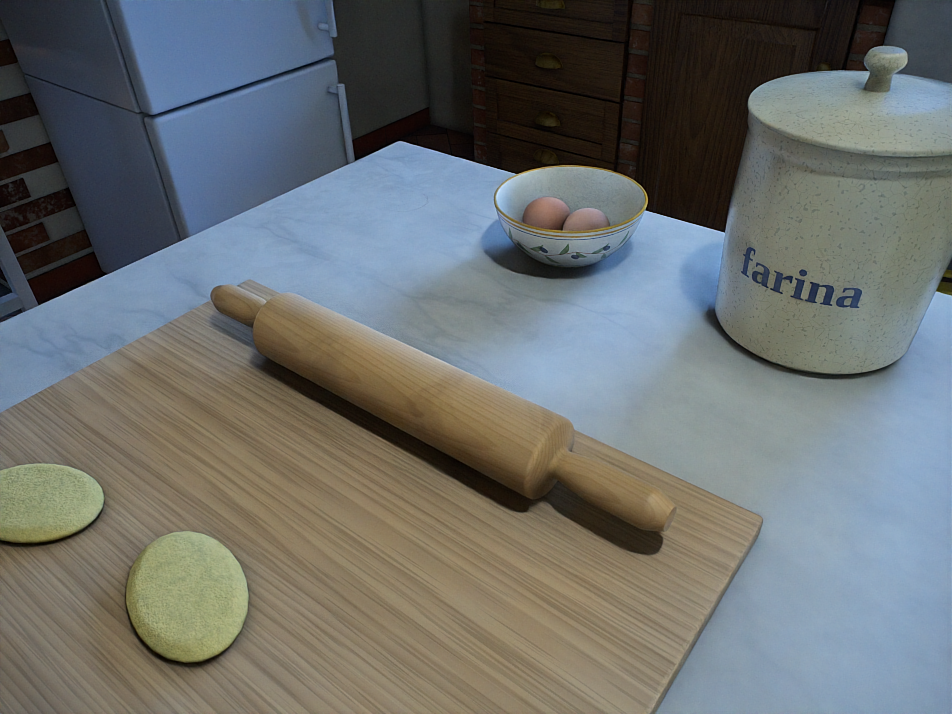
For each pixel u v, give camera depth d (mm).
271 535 463
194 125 1880
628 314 672
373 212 856
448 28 3258
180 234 2001
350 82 3128
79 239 2467
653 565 435
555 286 714
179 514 480
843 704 385
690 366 609
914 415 553
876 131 485
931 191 490
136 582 427
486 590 425
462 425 470
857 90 527
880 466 514
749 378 594
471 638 402
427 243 793
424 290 718
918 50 1673
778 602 433
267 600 426
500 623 408
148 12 1696
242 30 1890
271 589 432
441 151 3333
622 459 503
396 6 3177
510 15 2328
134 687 388
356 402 530
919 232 507
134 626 409
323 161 2250
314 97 2139
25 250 2351
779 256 548
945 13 1610
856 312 545
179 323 656
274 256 783
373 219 842
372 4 3073
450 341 650
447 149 3349
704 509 466
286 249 794
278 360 573
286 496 489
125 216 2170
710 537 449
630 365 613
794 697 389
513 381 602
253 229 834
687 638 397
